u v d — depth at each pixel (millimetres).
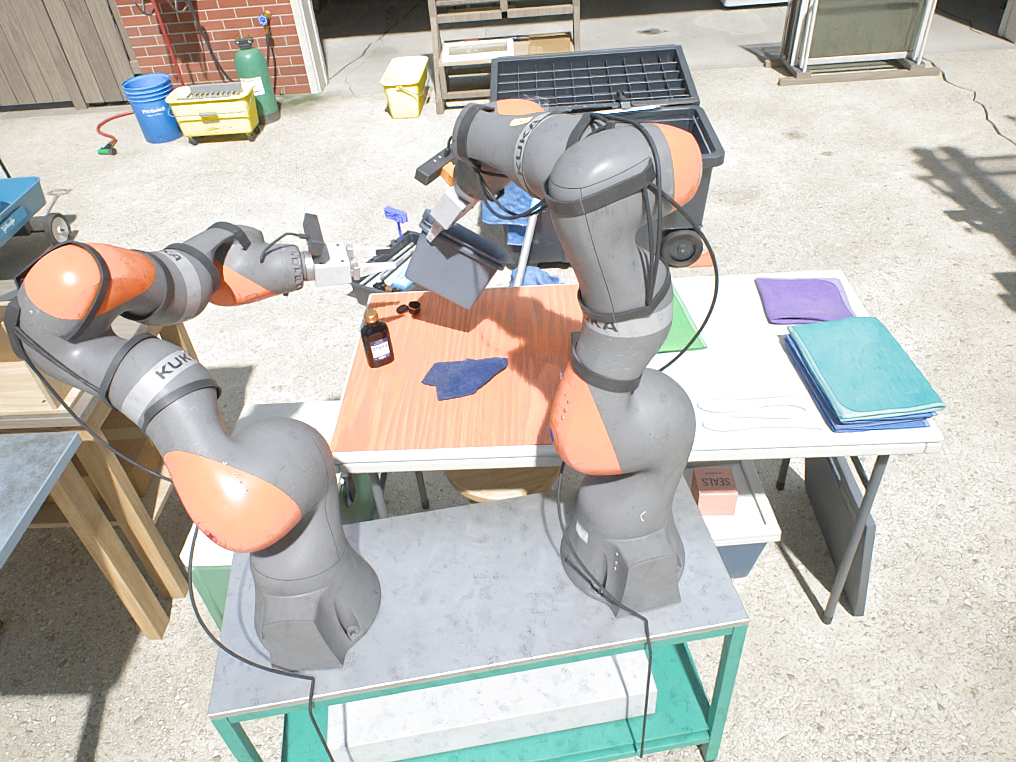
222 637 1415
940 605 1983
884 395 1482
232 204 4187
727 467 2003
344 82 5662
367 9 7304
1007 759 1682
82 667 2038
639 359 1122
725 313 1812
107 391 1161
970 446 2401
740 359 1676
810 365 1567
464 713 1604
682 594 1410
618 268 1032
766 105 4686
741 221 3608
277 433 1189
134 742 1867
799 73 4864
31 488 1563
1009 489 2258
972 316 2910
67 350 1179
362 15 7143
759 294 1862
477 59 4804
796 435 1484
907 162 3947
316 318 3250
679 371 1660
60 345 1174
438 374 1693
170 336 2231
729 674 1475
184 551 1839
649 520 1314
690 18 6242
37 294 1133
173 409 1151
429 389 1673
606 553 1361
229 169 4566
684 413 1210
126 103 5678
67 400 1730
